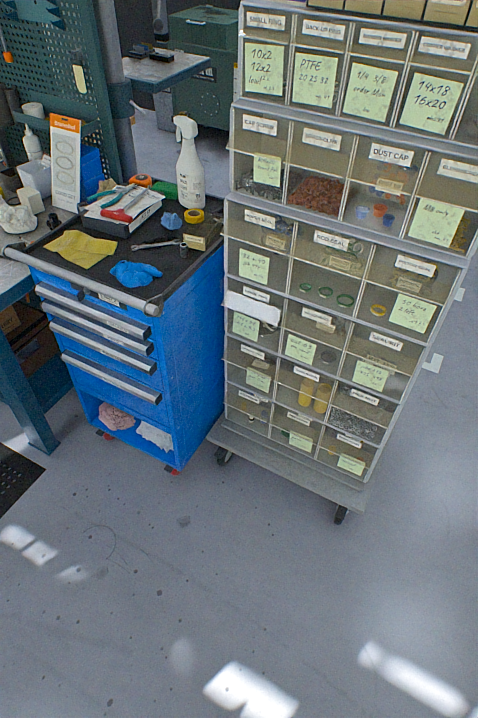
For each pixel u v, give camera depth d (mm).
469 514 1833
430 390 2269
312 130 975
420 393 2255
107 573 1649
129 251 1331
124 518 1789
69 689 1415
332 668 1468
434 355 2435
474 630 1552
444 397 2241
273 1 921
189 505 1831
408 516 1821
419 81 856
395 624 1558
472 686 1444
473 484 1924
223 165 3932
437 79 840
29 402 1747
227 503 1841
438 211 957
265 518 1802
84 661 1465
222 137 4339
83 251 1321
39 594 1596
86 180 1600
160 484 1891
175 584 1629
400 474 1948
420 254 1012
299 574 1662
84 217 1387
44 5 1368
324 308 1244
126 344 1300
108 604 1580
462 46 793
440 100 859
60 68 1492
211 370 1673
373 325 1201
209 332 1526
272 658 1483
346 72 905
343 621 1561
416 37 815
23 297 2275
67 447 2000
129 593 1605
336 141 966
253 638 1520
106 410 1867
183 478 1912
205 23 3423
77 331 1428
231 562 1685
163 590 1614
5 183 1707
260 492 1877
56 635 1513
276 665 1470
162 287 1221
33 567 1657
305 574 1662
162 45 4270
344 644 1514
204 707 1392
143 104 4778
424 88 859
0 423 2077
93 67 1429
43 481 1887
